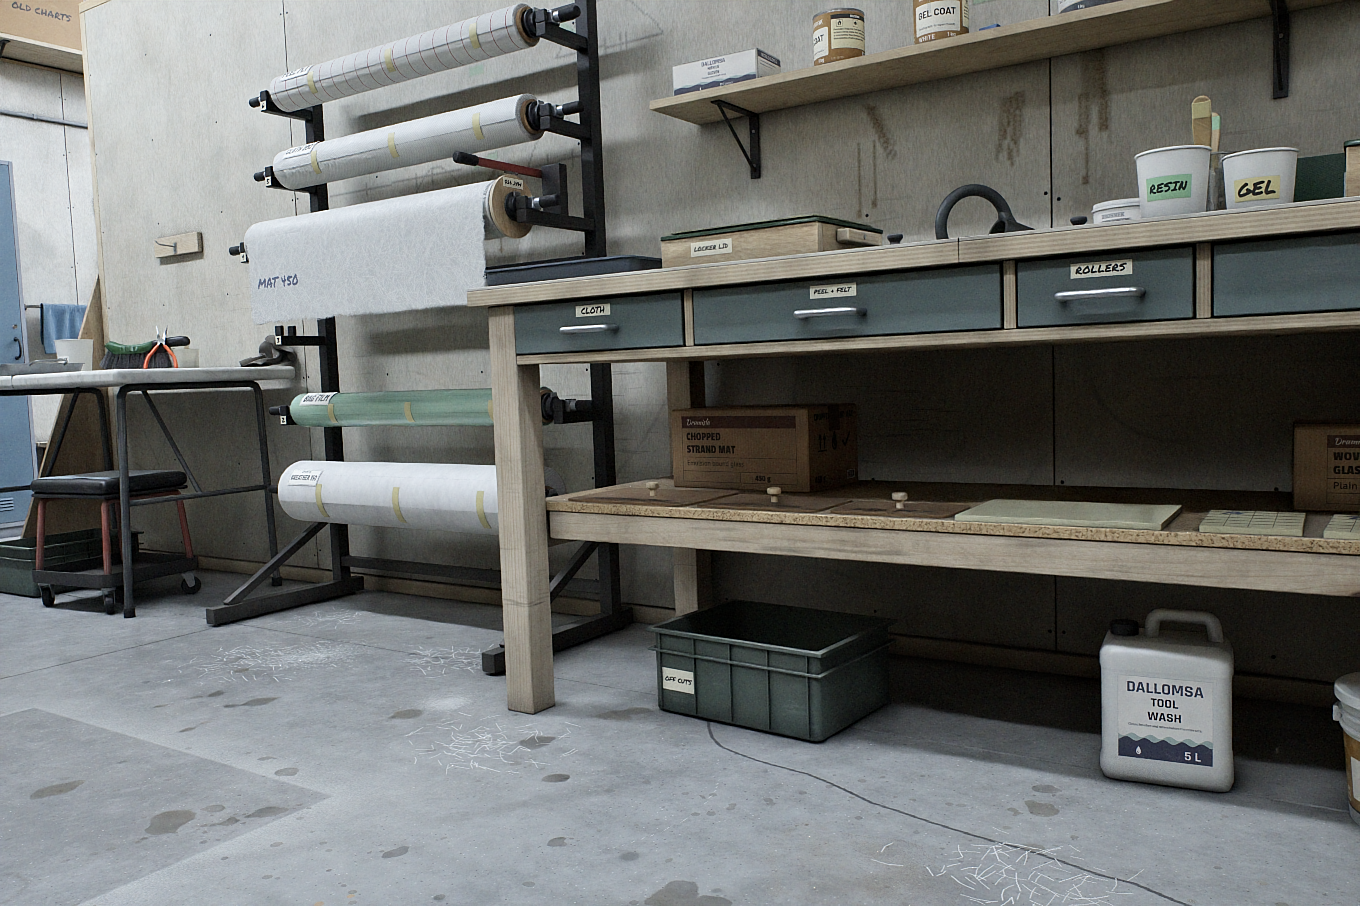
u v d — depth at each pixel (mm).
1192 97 2016
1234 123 1980
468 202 2512
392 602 3250
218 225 3758
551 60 2867
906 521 1713
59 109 5692
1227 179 1495
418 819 1627
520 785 1749
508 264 2860
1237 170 1474
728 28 2558
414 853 1510
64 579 3278
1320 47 1896
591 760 1851
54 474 4093
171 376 3162
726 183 2596
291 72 3029
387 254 2678
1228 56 1977
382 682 2382
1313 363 1941
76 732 2108
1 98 5454
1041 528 1594
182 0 3768
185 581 3485
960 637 2359
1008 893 1335
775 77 2267
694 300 1816
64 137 5715
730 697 1985
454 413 2762
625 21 2722
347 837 1572
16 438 5110
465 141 2672
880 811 1595
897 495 1804
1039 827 1520
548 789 1727
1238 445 2021
